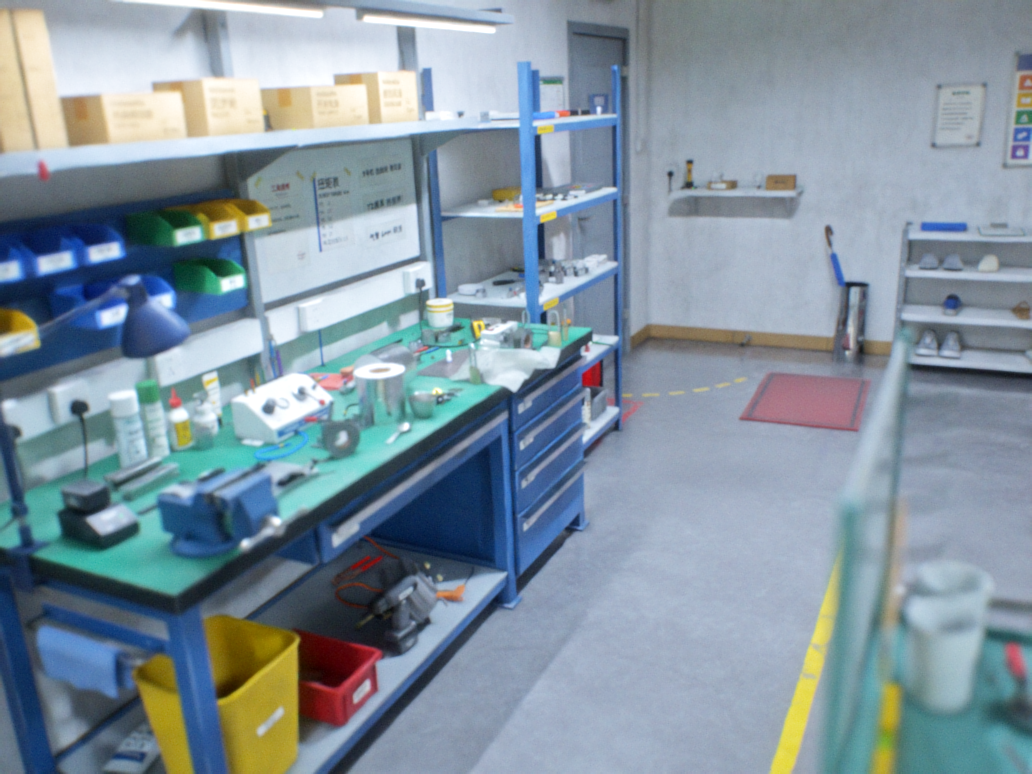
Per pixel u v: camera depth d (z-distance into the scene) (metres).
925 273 5.233
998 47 5.047
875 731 1.153
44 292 2.142
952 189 5.354
